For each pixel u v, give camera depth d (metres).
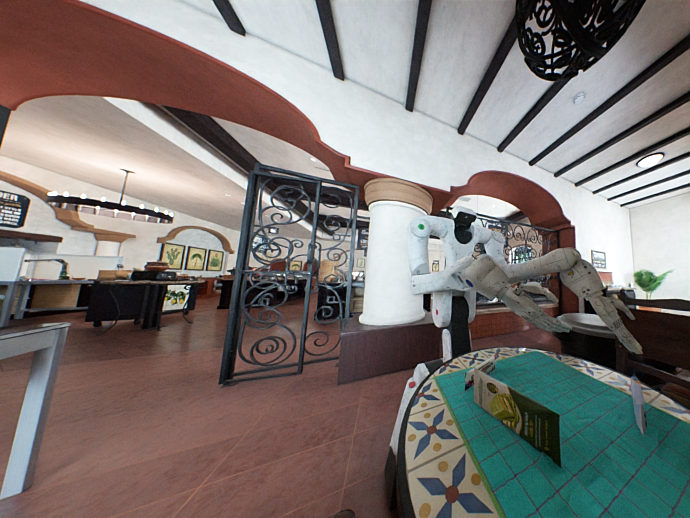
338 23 1.463
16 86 1.386
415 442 0.292
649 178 3.582
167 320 3.632
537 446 0.273
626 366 0.878
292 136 2.065
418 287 0.695
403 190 2.020
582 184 3.737
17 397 1.340
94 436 1.031
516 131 2.429
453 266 0.525
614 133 2.506
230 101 1.746
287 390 1.474
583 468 0.255
